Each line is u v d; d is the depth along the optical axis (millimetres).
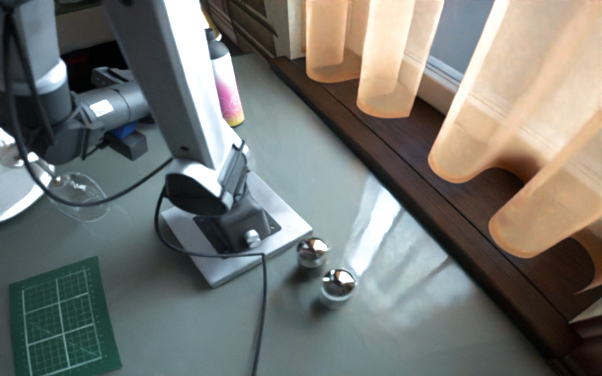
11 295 378
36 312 365
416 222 468
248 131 606
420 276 411
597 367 314
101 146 425
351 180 523
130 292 396
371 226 464
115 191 510
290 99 674
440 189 474
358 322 373
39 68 220
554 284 370
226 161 330
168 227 464
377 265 423
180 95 214
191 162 279
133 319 373
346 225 465
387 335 362
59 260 425
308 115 637
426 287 401
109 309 380
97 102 331
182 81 206
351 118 587
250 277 412
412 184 481
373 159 518
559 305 351
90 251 435
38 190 484
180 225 440
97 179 527
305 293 398
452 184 481
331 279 319
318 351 351
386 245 443
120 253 434
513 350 344
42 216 475
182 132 249
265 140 588
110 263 424
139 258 429
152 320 373
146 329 365
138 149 443
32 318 359
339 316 378
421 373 332
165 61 190
